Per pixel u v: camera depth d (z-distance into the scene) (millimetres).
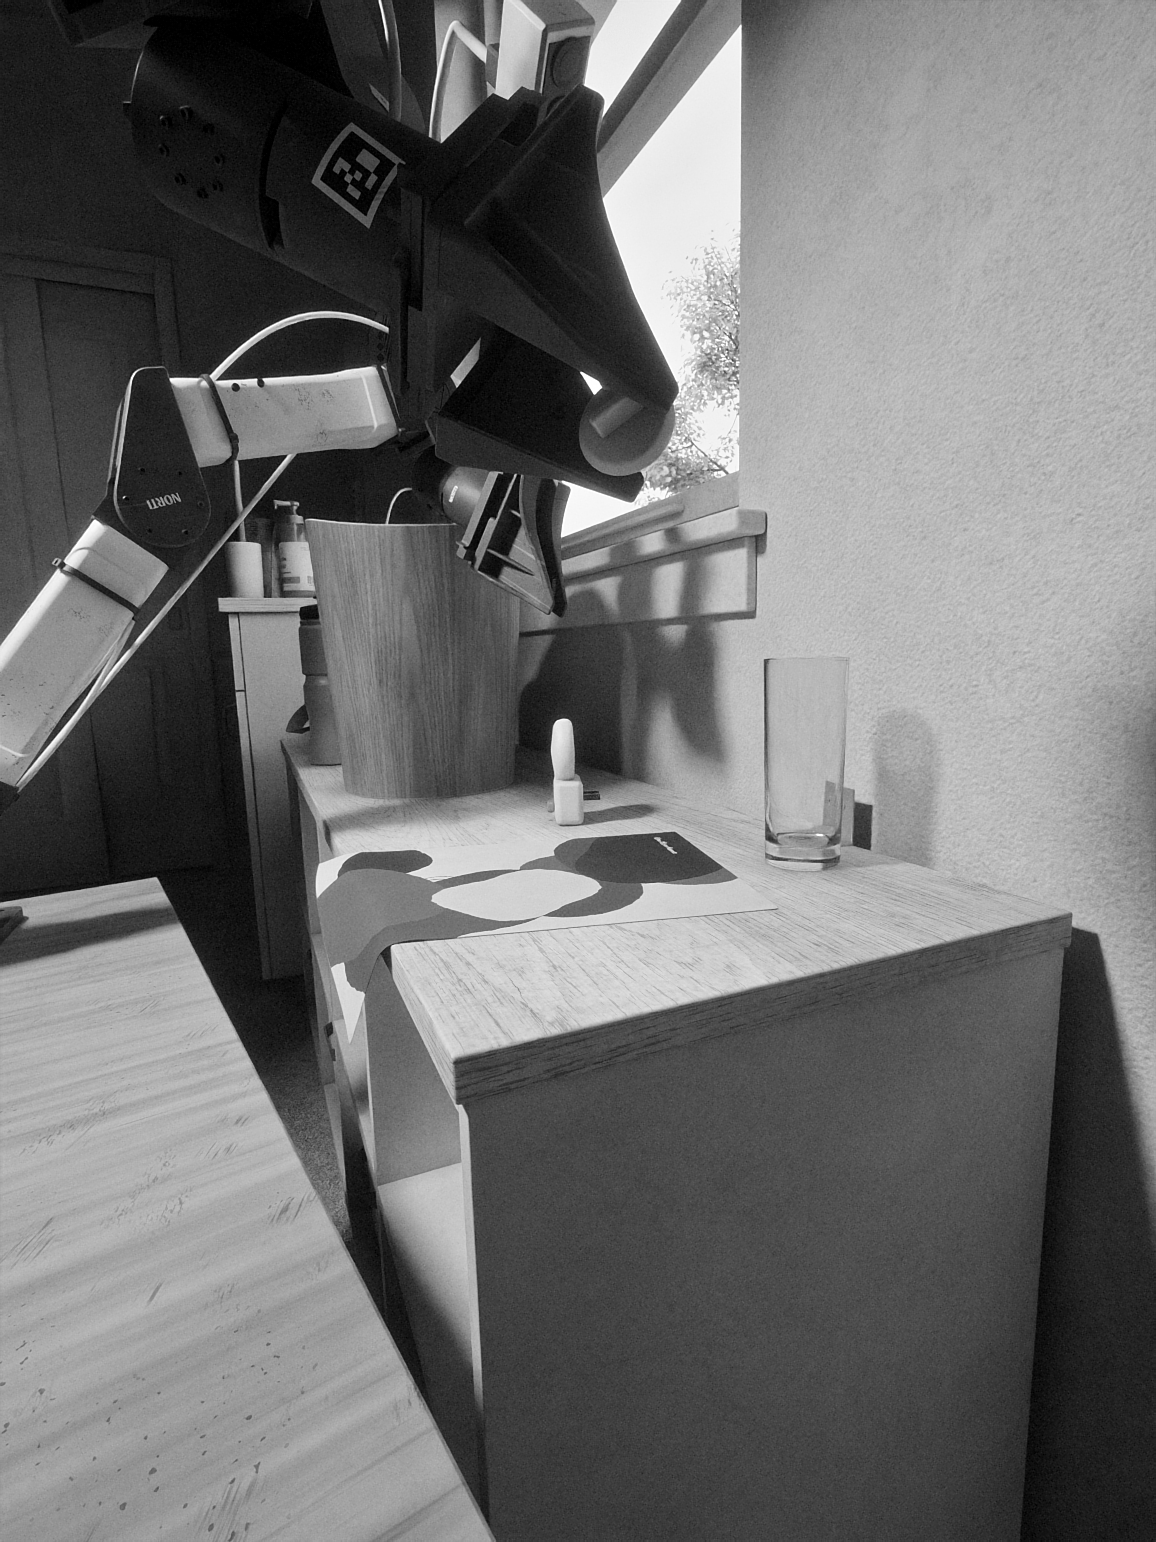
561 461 279
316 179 255
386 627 816
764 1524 421
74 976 530
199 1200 307
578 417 289
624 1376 368
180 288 2610
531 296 229
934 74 507
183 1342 243
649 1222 362
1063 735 465
